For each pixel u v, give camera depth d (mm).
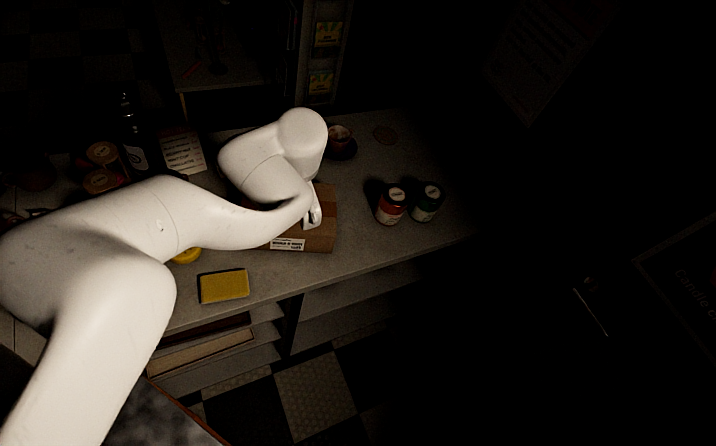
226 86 1904
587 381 878
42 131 2088
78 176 976
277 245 954
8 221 800
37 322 244
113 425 704
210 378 1513
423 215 1099
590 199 851
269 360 1600
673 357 763
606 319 884
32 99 2193
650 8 658
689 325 709
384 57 1495
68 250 256
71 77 2350
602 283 872
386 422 1654
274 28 2250
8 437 212
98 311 240
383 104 1589
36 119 2122
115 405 269
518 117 963
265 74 1999
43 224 275
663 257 725
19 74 2274
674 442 724
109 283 246
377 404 1687
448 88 1199
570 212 906
